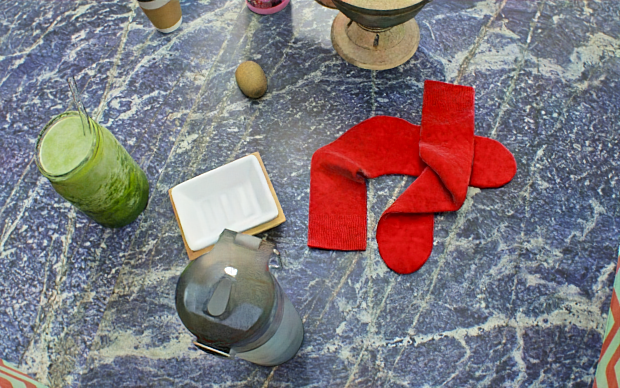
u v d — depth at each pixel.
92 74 0.790
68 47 0.818
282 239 0.671
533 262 0.632
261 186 0.649
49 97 0.784
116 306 0.656
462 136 0.683
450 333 0.612
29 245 0.696
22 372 0.627
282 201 0.688
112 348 0.637
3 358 0.639
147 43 0.801
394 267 0.640
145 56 0.792
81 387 0.620
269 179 0.661
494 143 0.686
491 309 0.617
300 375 0.610
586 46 0.738
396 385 0.596
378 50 0.738
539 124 0.697
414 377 0.597
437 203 0.655
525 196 0.663
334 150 0.693
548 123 0.697
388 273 0.644
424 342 0.611
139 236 0.687
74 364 0.632
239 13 0.804
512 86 0.721
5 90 0.802
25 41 0.837
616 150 0.674
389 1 0.599
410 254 0.641
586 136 0.685
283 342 0.492
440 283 0.634
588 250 0.629
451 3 0.781
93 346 0.639
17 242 0.700
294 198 0.688
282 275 0.654
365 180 0.689
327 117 0.726
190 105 0.751
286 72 0.757
